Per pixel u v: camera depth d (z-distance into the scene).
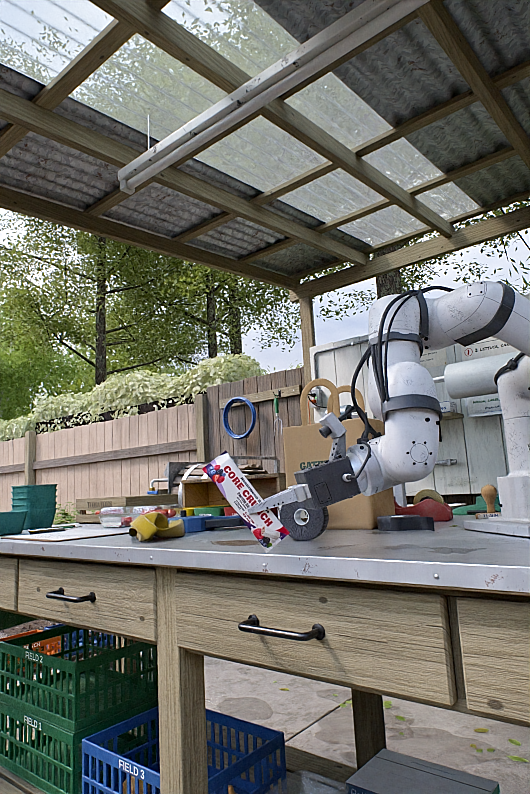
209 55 1.600
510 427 0.921
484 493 1.137
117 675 1.706
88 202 2.522
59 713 1.387
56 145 2.065
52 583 1.194
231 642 0.845
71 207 2.586
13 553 1.268
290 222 2.881
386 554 0.713
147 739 1.501
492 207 3.006
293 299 3.883
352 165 2.249
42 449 6.197
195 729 0.929
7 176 2.233
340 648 0.722
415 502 1.249
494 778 1.744
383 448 0.759
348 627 0.717
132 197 2.526
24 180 2.279
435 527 1.061
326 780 1.383
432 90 1.996
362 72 1.843
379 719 1.385
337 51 1.276
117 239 2.712
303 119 1.984
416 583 0.635
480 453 2.929
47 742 1.408
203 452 4.364
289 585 0.784
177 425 4.735
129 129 2.034
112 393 6.024
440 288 0.869
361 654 0.701
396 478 0.755
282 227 2.814
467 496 3.037
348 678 0.710
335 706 2.373
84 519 1.922
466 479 2.965
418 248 3.291
